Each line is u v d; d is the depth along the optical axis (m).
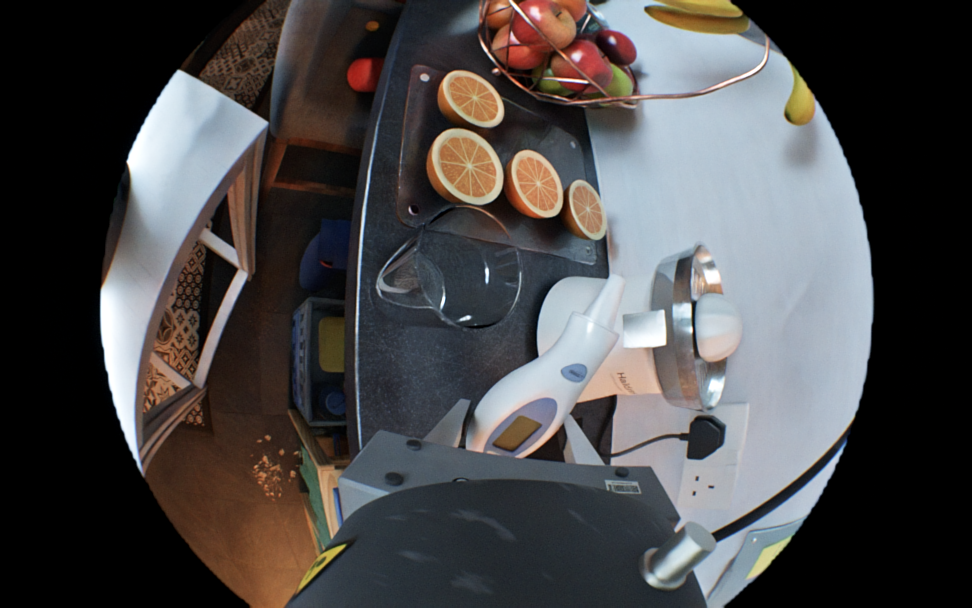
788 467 0.212
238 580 0.513
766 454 0.248
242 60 0.797
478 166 0.284
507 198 0.334
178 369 0.676
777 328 0.269
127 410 0.123
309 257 0.806
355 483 0.089
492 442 0.185
